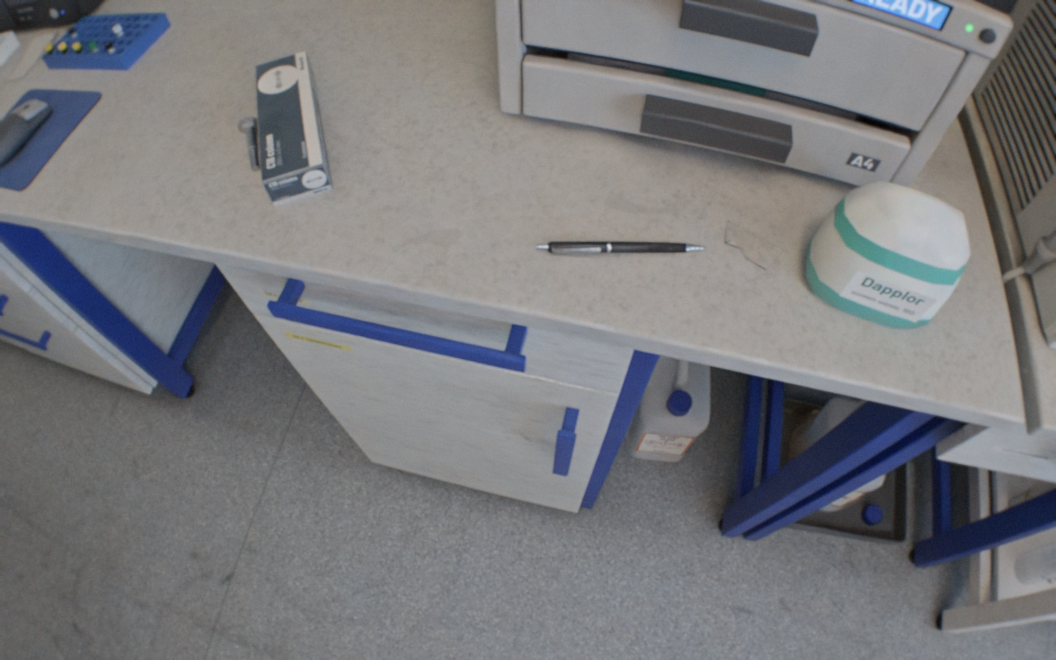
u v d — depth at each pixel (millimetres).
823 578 1181
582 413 684
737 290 464
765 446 1217
